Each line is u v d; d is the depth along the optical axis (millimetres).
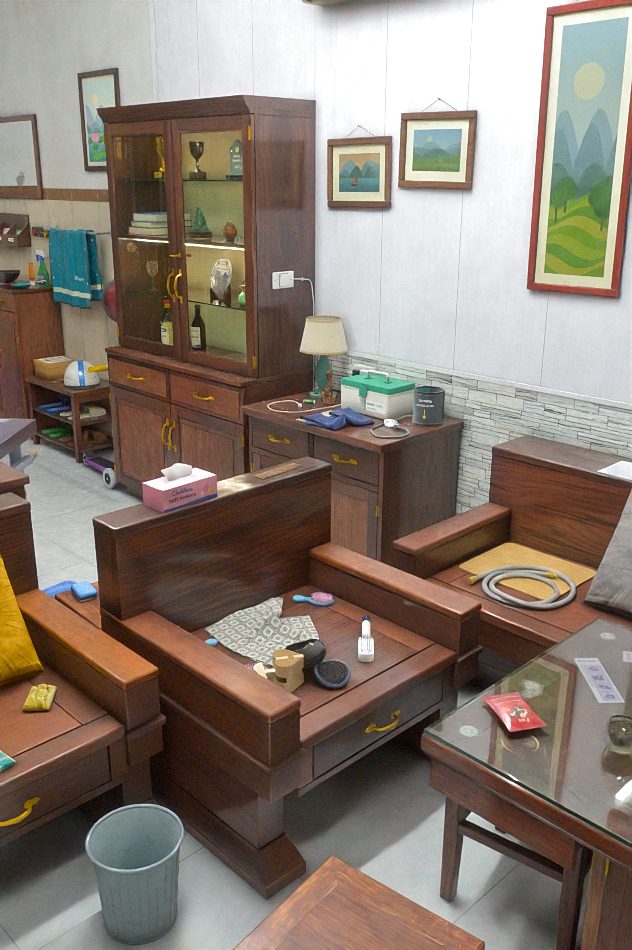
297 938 1539
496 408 3415
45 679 2328
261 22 3864
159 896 1970
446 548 2970
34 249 5804
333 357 3999
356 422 3446
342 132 3670
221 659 2196
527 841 1711
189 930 2038
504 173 3167
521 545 3180
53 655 2364
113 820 2076
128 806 2094
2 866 2225
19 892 2144
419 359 3641
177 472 2468
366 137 3561
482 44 3117
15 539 2480
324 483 2816
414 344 3643
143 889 1937
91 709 2198
